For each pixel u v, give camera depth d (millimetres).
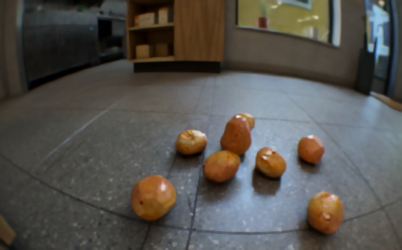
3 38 807
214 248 179
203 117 541
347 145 378
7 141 351
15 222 135
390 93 1308
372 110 719
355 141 394
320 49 1343
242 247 178
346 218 180
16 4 640
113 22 2575
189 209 238
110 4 3095
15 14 693
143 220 215
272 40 1412
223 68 1602
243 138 276
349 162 309
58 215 188
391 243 86
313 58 1403
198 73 1294
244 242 184
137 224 207
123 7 3670
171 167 328
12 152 304
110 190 260
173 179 296
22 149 327
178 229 207
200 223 215
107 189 261
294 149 377
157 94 772
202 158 355
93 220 199
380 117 612
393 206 148
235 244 183
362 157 317
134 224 206
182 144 335
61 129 453
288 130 466
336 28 1240
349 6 1011
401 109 878
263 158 277
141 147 385
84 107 637
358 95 1088
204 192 270
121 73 1430
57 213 191
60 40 1487
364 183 236
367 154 325
